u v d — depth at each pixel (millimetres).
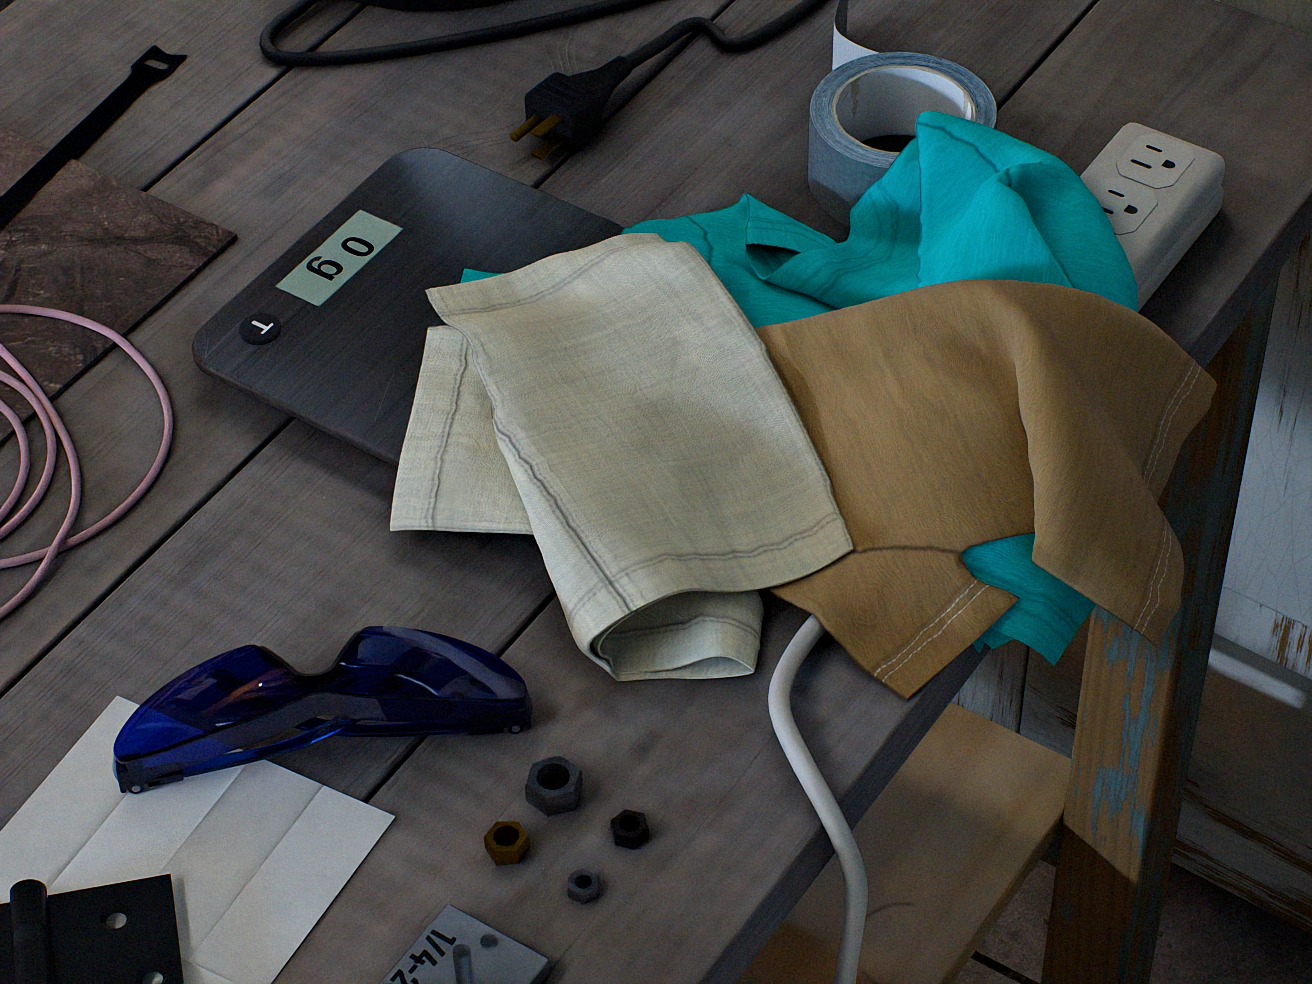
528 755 1092
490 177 1299
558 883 1051
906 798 1749
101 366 1244
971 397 1157
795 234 1262
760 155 1334
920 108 1328
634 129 1349
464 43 1391
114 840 1067
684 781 1082
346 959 1029
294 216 1310
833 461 1167
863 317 1188
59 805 1079
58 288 1275
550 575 1125
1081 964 1820
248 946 1033
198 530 1176
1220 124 1344
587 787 1081
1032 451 1146
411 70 1383
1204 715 1901
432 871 1056
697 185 1320
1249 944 1987
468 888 1050
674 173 1326
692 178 1324
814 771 1068
